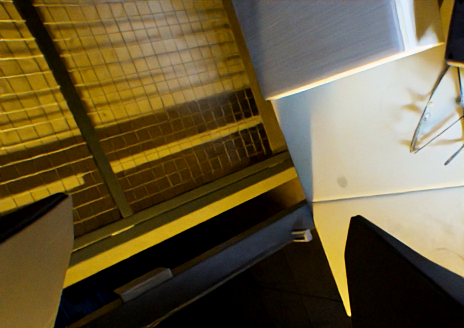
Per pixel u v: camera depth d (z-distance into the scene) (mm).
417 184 598
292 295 2980
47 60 1340
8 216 70
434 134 544
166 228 1784
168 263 4820
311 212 813
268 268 3070
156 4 1777
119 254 1658
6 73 1439
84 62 1590
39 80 1495
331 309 2678
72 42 1566
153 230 1748
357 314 95
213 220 3408
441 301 65
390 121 586
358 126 632
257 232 737
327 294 2636
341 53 478
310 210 812
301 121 720
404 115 565
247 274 3393
